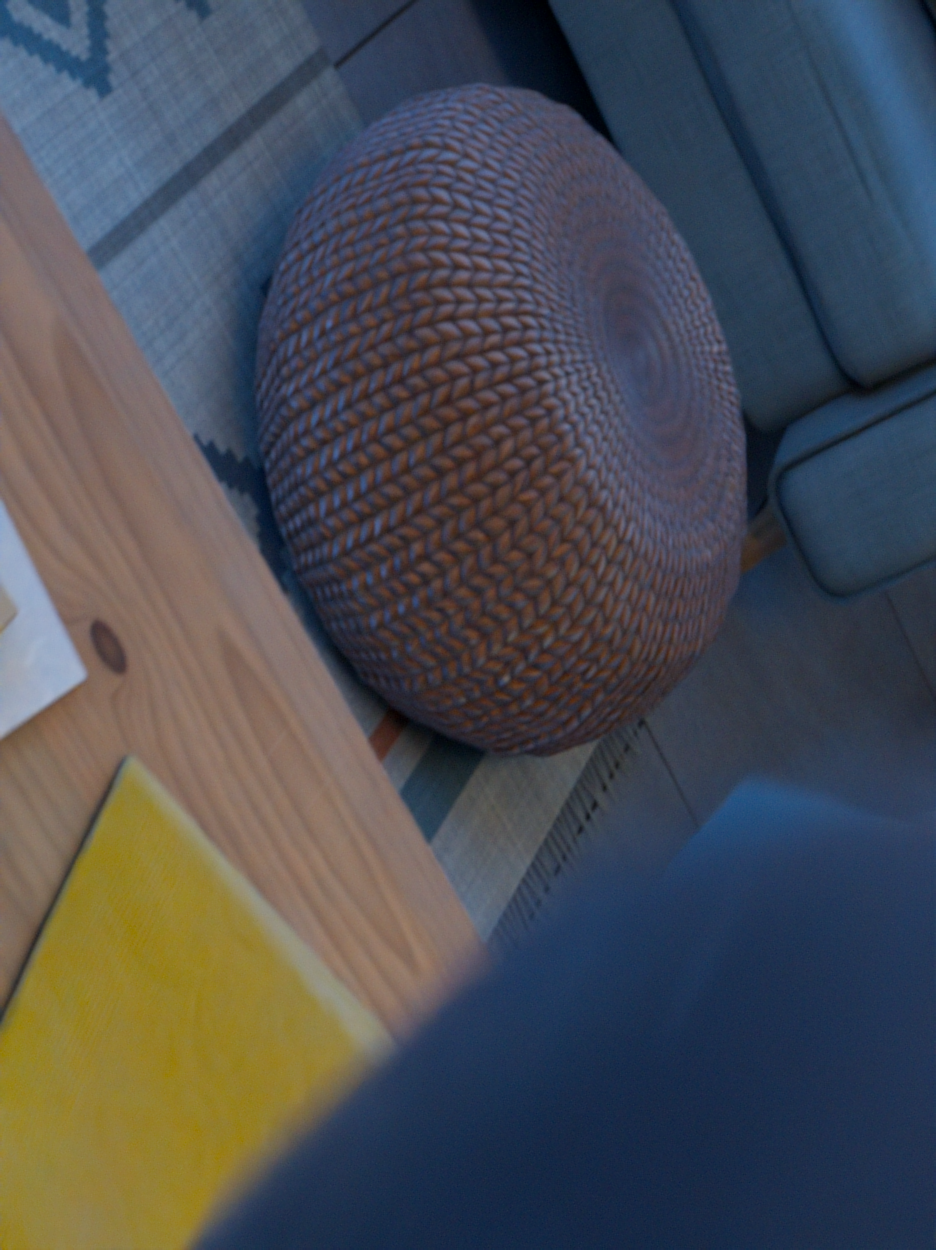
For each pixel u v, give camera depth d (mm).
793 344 2125
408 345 1620
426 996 721
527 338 1645
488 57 2207
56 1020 582
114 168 1705
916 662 2792
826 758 2532
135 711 635
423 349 1618
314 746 698
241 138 1844
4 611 588
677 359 1823
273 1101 645
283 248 1755
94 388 646
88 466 638
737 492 1869
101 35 1722
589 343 1706
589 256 1732
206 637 666
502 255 1648
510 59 2242
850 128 1974
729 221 2075
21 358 624
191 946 628
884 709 2687
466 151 1673
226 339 1778
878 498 2132
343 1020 677
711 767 2308
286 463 1699
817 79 1952
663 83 2022
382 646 1715
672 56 2006
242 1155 631
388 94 2046
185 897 630
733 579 1895
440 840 1888
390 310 1629
